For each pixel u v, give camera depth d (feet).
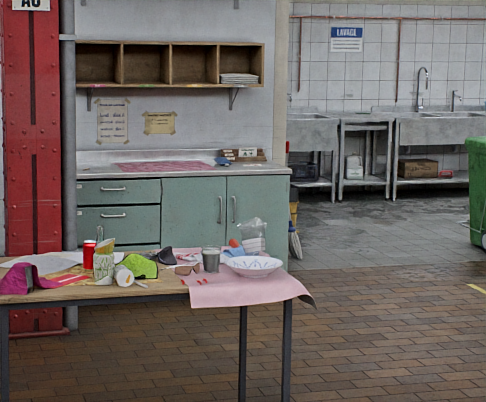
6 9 19.286
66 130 20.109
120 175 22.186
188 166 23.366
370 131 37.885
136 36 23.830
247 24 24.499
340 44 36.995
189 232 22.854
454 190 38.762
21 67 19.528
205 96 24.506
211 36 24.309
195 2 24.074
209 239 23.008
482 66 38.680
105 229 22.325
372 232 30.855
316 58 36.854
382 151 38.147
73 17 19.842
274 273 14.533
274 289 13.979
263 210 23.245
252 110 24.881
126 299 13.589
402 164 37.003
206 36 24.276
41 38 19.541
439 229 31.489
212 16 24.238
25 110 19.677
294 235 27.141
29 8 19.360
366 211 34.208
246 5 24.417
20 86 19.580
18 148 19.758
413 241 29.712
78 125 23.801
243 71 24.626
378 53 37.467
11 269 13.306
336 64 37.097
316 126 35.048
